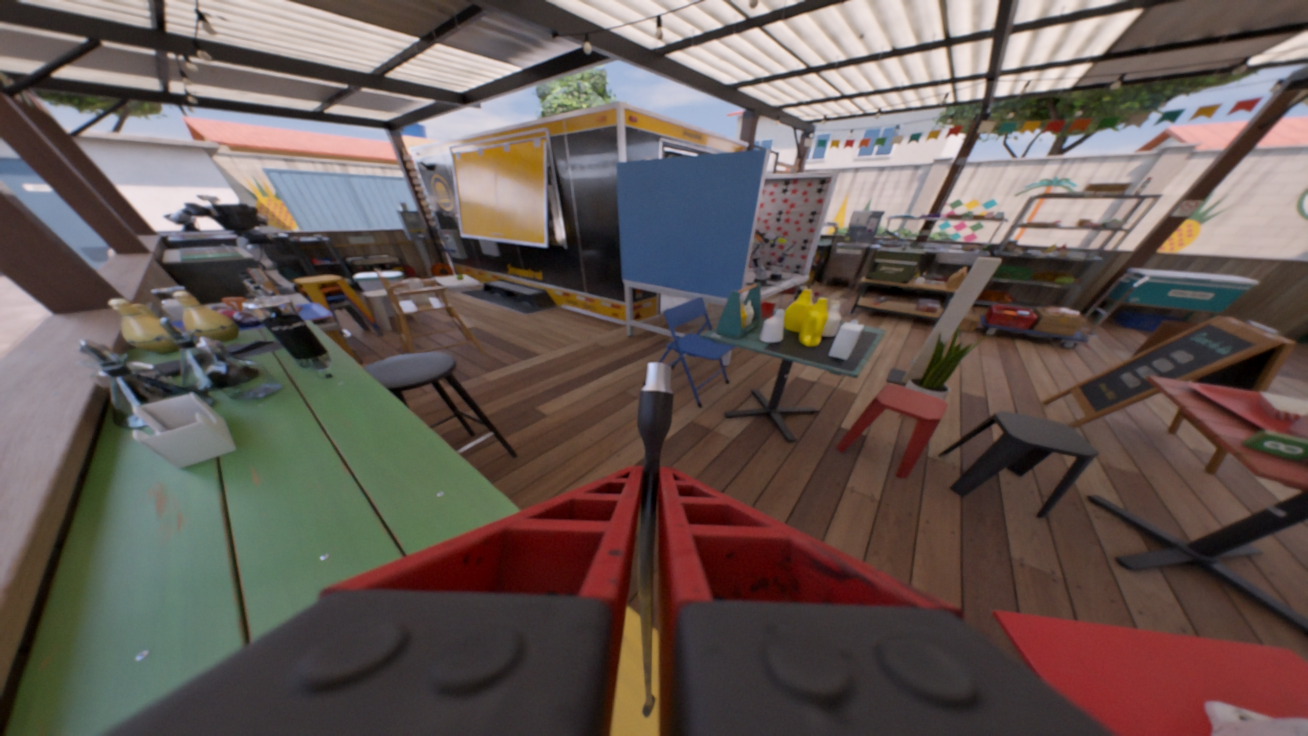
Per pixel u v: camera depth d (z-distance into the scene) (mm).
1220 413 1036
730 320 1522
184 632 329
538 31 2318
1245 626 1013
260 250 3602
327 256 4663
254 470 529
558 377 2417
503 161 3422
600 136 2617
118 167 5532
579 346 2959
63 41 2413
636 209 2395
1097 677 386
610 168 2707
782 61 2814
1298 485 774
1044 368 2689
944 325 2086
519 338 3114
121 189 5629
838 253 5086
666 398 86
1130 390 1711
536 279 4203
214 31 1563
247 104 3698
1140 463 1673
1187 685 381
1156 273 3391
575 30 1996
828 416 2013
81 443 543
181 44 2189
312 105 4078
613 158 2643
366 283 3362
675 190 2130
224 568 387
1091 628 432
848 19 2140
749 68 2986
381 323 3209
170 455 516
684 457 1661
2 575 339
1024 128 3728
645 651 126
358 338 3051
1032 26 2159
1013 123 3760
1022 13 2115
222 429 589
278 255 4274
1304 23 2191
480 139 3522
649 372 88
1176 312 3737
